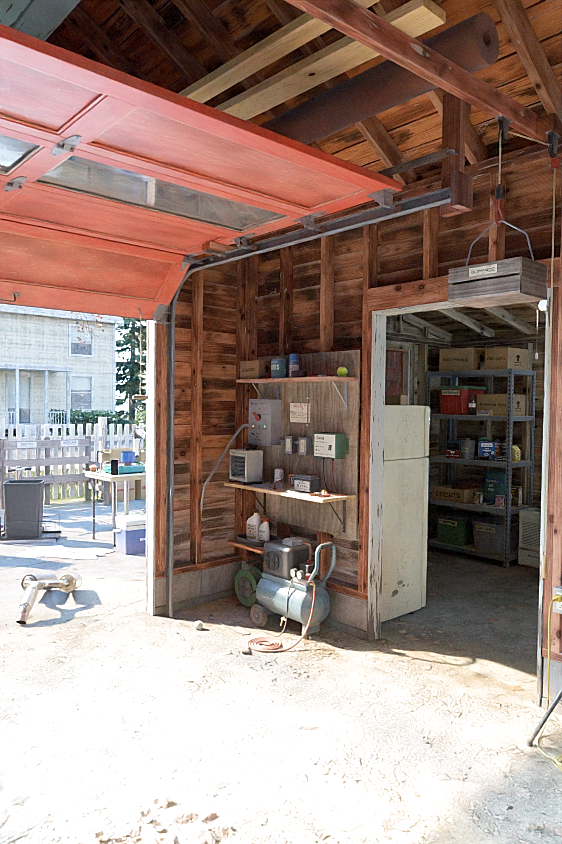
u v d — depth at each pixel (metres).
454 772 2.478
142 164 2.398
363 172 2.505
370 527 3.798
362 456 3.848
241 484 4.294
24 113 2.012
